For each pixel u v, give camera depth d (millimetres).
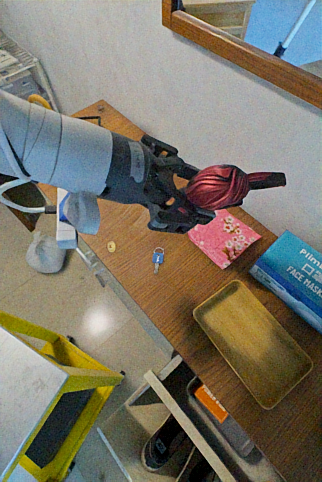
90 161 245
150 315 534
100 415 1223
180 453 727
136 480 636
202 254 598
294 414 450
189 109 608
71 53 888
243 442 538
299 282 484
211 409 565
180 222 299
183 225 306
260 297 548
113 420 711
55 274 1565
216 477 723
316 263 501
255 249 602
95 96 946
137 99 749
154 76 632
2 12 1152
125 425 716
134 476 640
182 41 507
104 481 1110
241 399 462
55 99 1315
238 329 516
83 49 811
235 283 549
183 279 570
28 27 1034
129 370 1311
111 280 901
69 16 760
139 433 717
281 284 506
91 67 841
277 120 454
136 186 279
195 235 607
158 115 717
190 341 509
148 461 643
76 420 1027
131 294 556
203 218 337
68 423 945
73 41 829
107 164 254
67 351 1154
